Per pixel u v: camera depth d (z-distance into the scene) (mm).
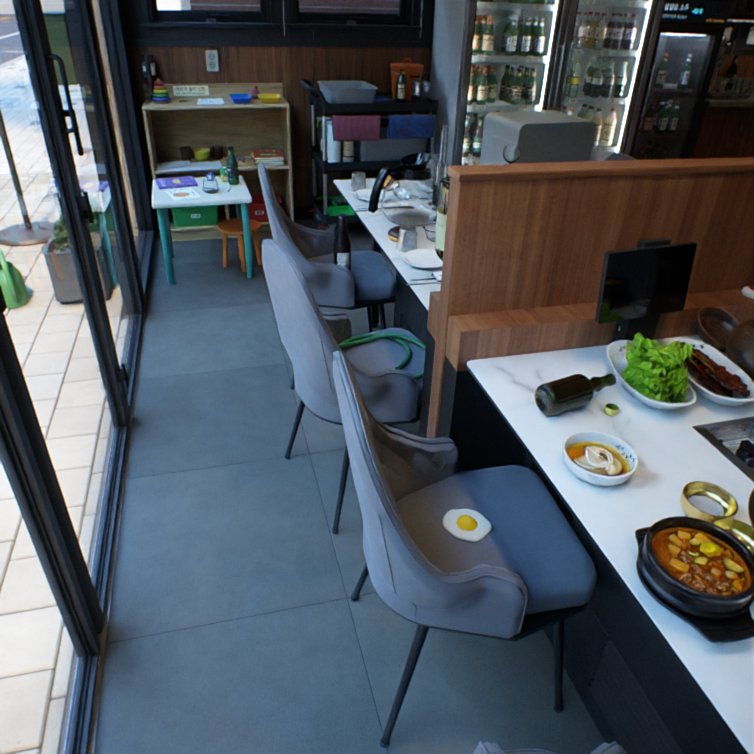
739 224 1567
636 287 1383
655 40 3865
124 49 3531
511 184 1350
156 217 4291
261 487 2129
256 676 1544
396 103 3812
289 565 1846
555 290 1530
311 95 3997
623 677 1292
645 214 1479
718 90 4670
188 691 1505
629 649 1257
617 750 893
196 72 3888
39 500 1266
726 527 1002
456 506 1427
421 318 2362
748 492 1101
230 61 3904
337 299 2460
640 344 1337
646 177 1426
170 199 3312
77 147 1882
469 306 1491
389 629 1670
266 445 2323
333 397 1732
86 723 1401
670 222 1509
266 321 3173
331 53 4027
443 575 1105
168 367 2770
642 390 1309
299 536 1945
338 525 1958
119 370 2245
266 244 1678
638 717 1259
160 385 2645
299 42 3939
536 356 1494
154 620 1671
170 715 1453
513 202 1374
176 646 1607
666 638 845
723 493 1058
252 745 1401
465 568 1275
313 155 4175
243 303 3344
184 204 3287
